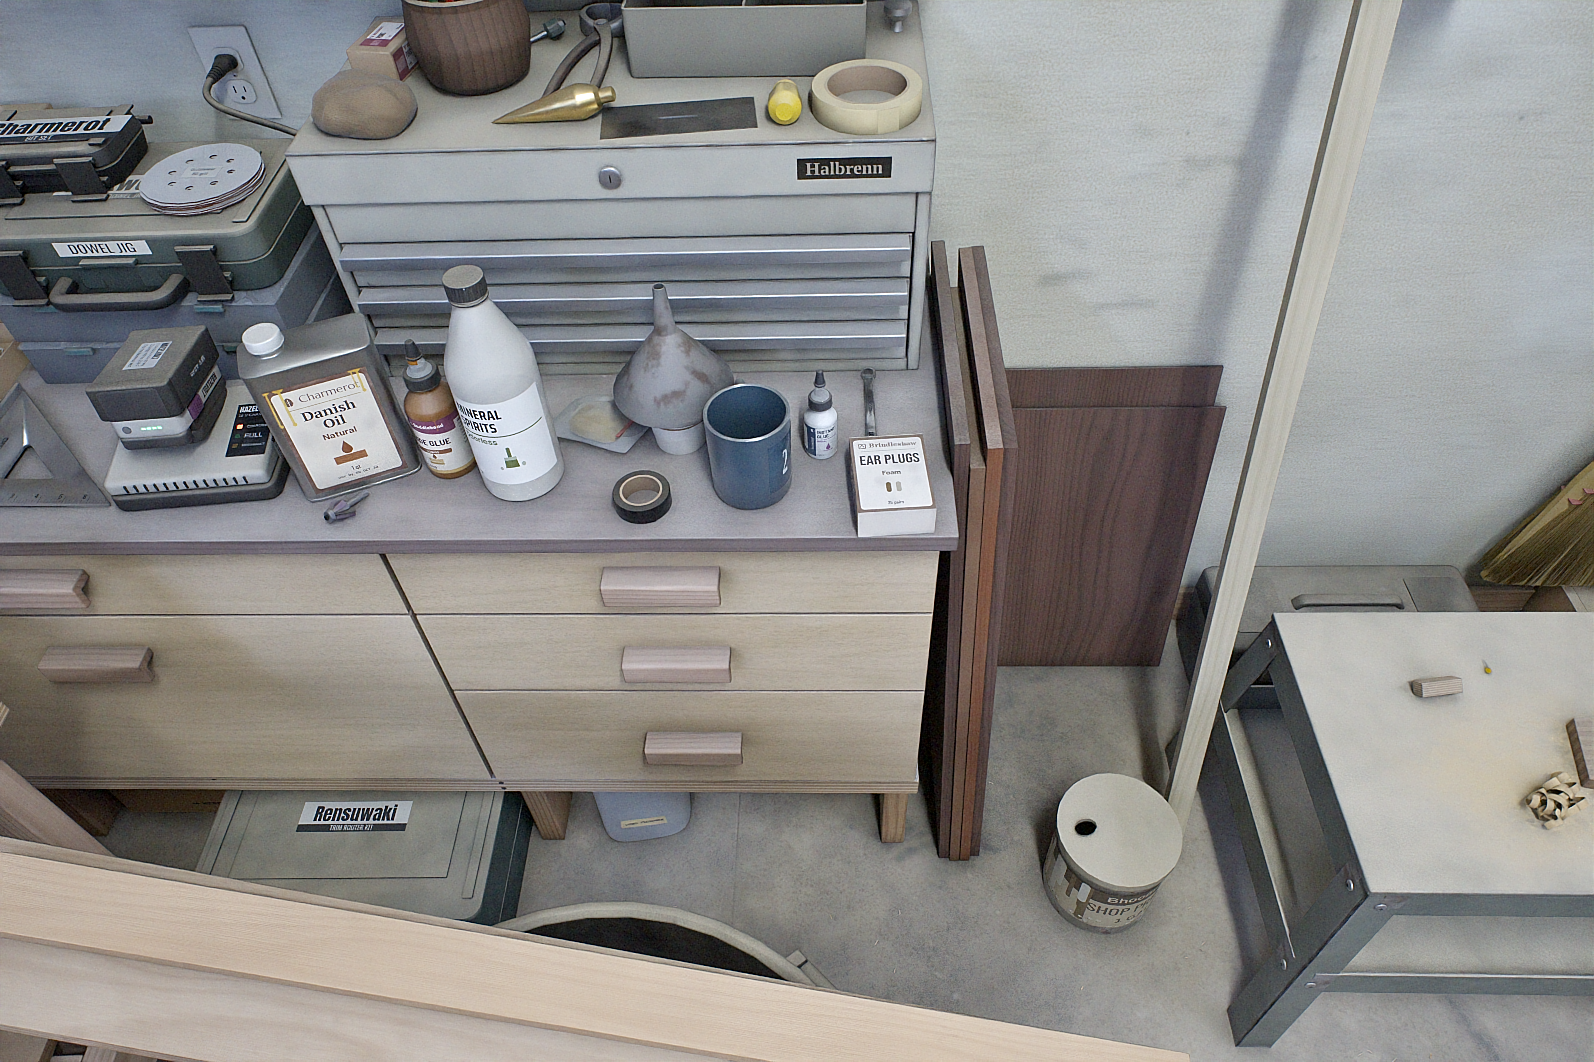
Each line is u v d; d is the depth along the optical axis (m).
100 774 1.502
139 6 1.240
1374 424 1.673
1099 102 1.295
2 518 1.097
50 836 1.108
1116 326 1.545
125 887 0.875
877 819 1.794
